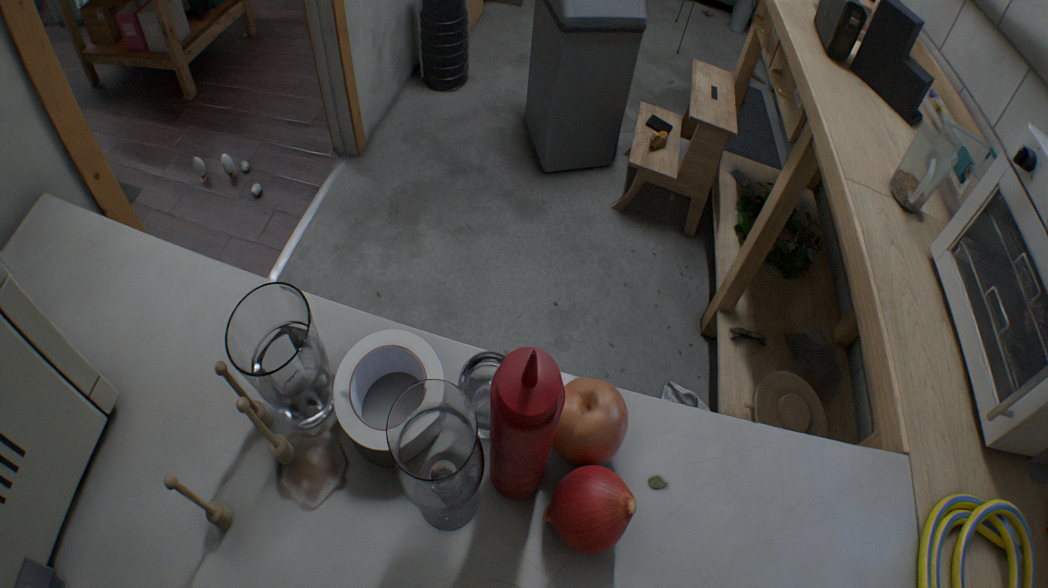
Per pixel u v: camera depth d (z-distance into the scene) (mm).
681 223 1964
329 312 522
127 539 343
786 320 1557
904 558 419
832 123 903
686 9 3253
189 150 1910
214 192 1784
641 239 1885
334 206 1804
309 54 2410
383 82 2052
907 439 507
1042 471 479
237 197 1782
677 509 445
